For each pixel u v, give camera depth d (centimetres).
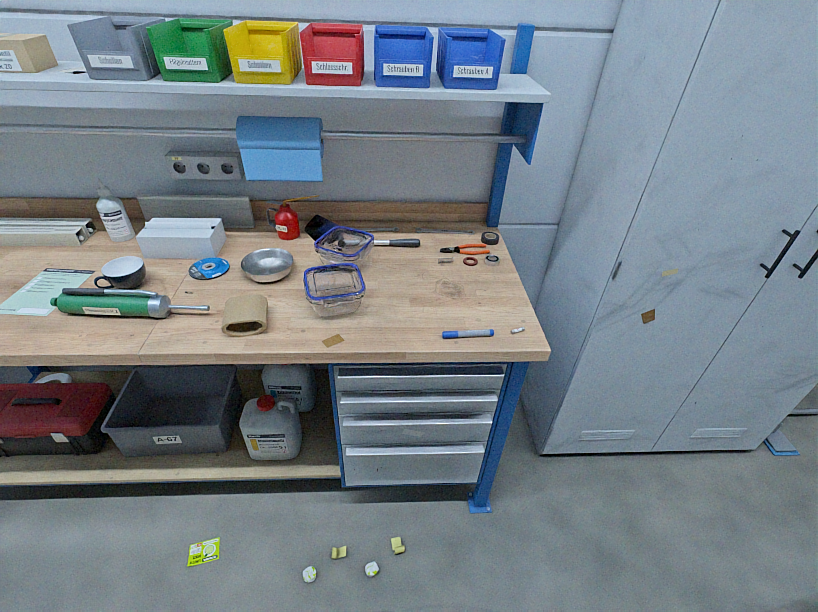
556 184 154.3
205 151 141.0
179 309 115.0
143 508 162.8
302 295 121.5
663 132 102.9
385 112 136.5
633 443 180.2
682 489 176.1
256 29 113.3
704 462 186.2
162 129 116.6
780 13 85.9
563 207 160.1
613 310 133.3
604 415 167.0
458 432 135.0
